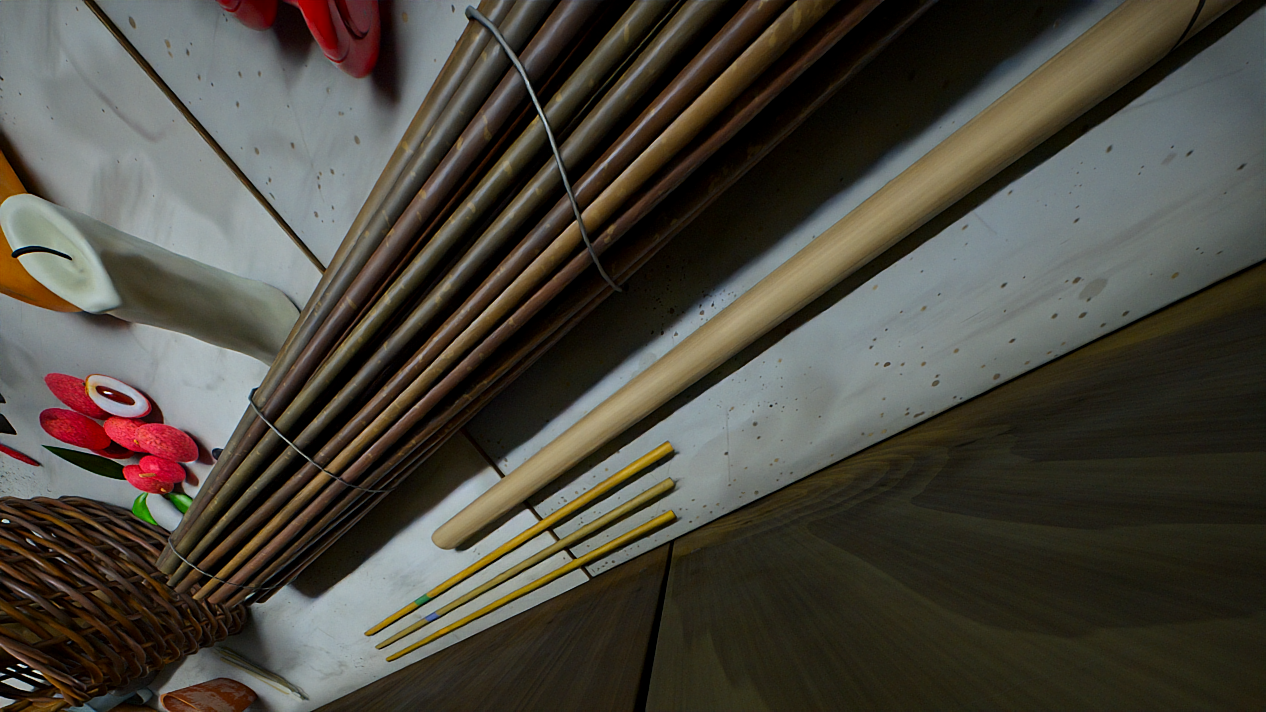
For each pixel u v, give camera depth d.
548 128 0.122
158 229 0.223
